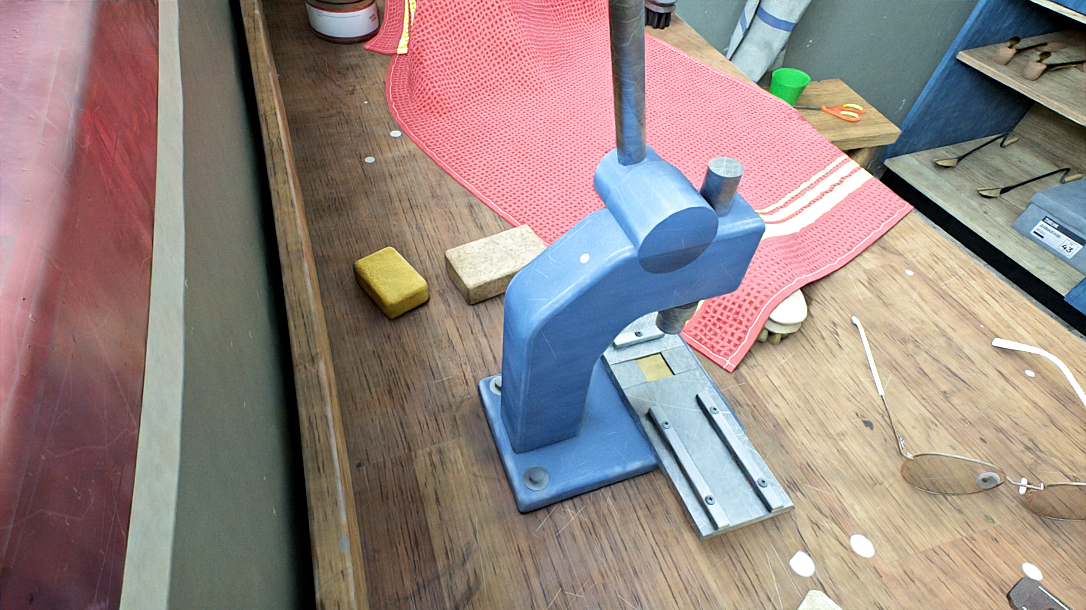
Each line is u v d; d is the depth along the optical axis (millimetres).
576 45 834
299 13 858
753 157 678
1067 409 476
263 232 494
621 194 299
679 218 281
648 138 690
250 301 359
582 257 299
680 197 282
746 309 487
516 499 388
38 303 61
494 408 423
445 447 421
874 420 458
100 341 70
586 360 343
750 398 463
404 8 811
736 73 815
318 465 334
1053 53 1782
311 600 350
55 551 54
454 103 718
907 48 1765
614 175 310
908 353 503
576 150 674
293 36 813
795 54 1629
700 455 372
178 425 191
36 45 88
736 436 377
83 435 62
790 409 459
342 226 570
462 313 505
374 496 395
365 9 793
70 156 77
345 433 424
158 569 157
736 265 326
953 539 402
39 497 53
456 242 565
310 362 379
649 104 739
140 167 100
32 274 62
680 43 868
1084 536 411
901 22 1687
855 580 380
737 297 494
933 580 384
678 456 366
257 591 241
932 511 413
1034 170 2009
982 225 1814
